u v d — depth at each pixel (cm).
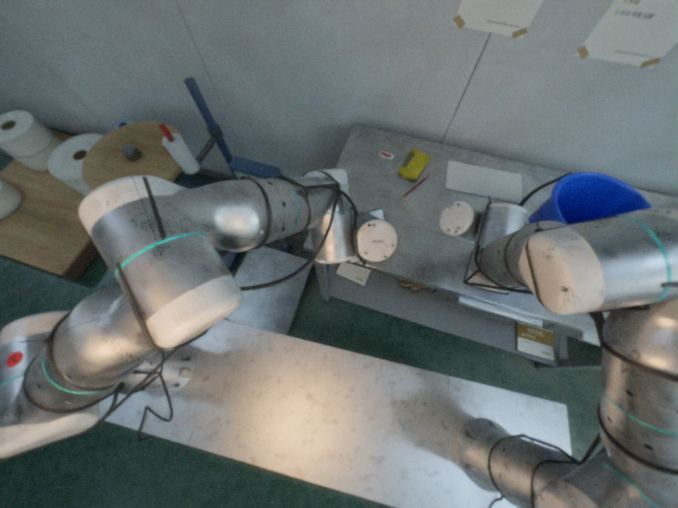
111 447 143.2
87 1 116.9
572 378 158.0
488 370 159.6
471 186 110.7
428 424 75.3
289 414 76.2
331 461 71.8
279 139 155.5
